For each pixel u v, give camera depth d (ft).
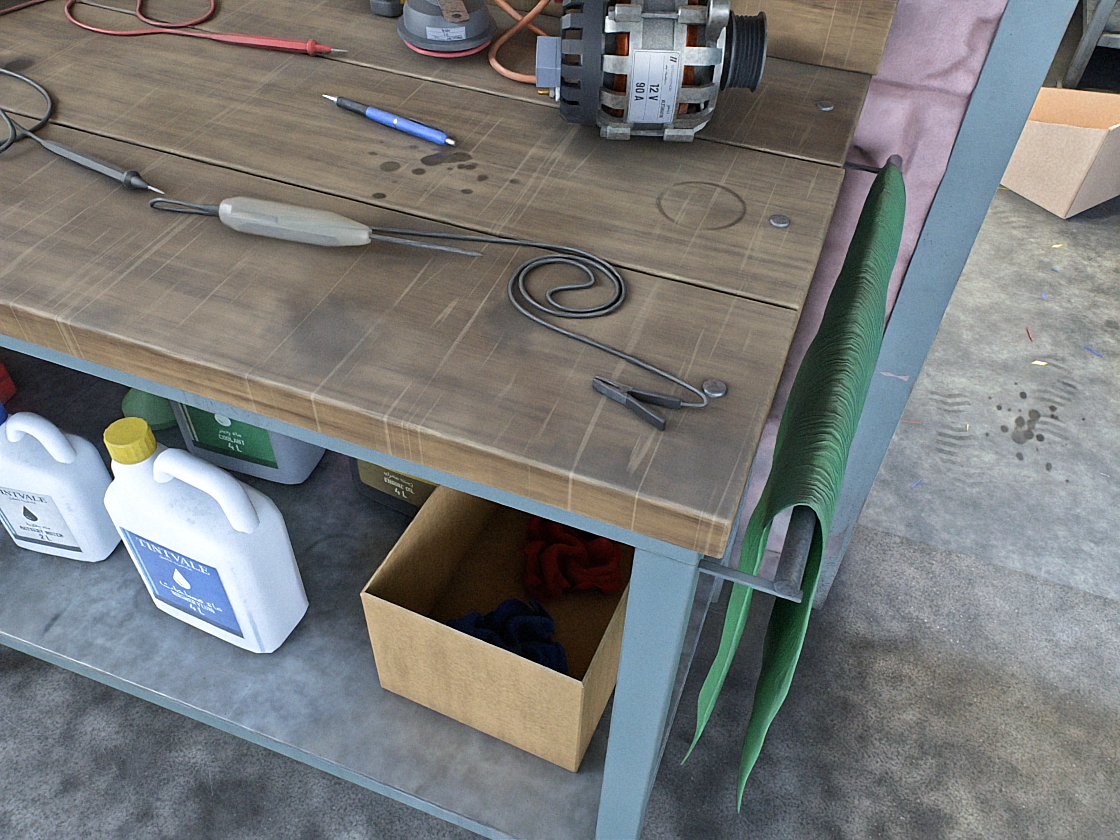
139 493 3.333
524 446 1.754
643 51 2.290
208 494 3.377
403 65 2.851
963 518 5.402
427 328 1.987
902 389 3.781
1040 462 5.734
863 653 4.752
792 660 2.271
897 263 3.440
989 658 4.757
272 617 3.640
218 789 4.169
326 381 1.861
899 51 2.921
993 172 3.075
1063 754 4.418
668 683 2.210
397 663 3.477
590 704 3.263
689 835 4.091
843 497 4.307
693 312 2.054
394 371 1.888
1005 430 5.916
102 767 4.224
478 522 4.156
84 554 4.002
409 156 2.480
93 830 4.033
